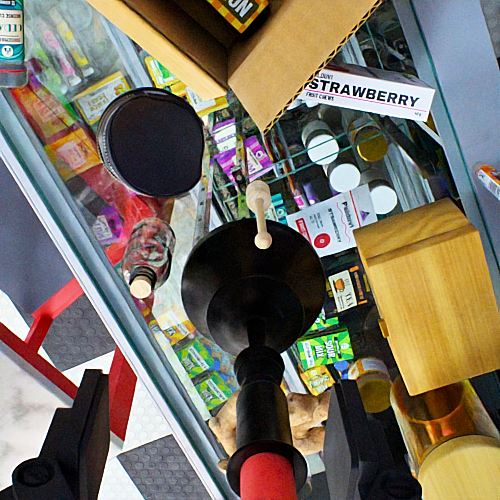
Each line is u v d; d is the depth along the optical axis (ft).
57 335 5.687
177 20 1.469
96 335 5.694
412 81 1.677
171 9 1.536
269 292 1.798
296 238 1.924
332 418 0.693
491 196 1.934
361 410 0.652
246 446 1.276
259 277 1.792
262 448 1.276
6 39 1.650
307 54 1.126
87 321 5.638
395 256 1.736
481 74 1.796
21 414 2.504
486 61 1.782
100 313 2.065
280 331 1.829
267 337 1.832
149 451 6.192
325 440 0.727
